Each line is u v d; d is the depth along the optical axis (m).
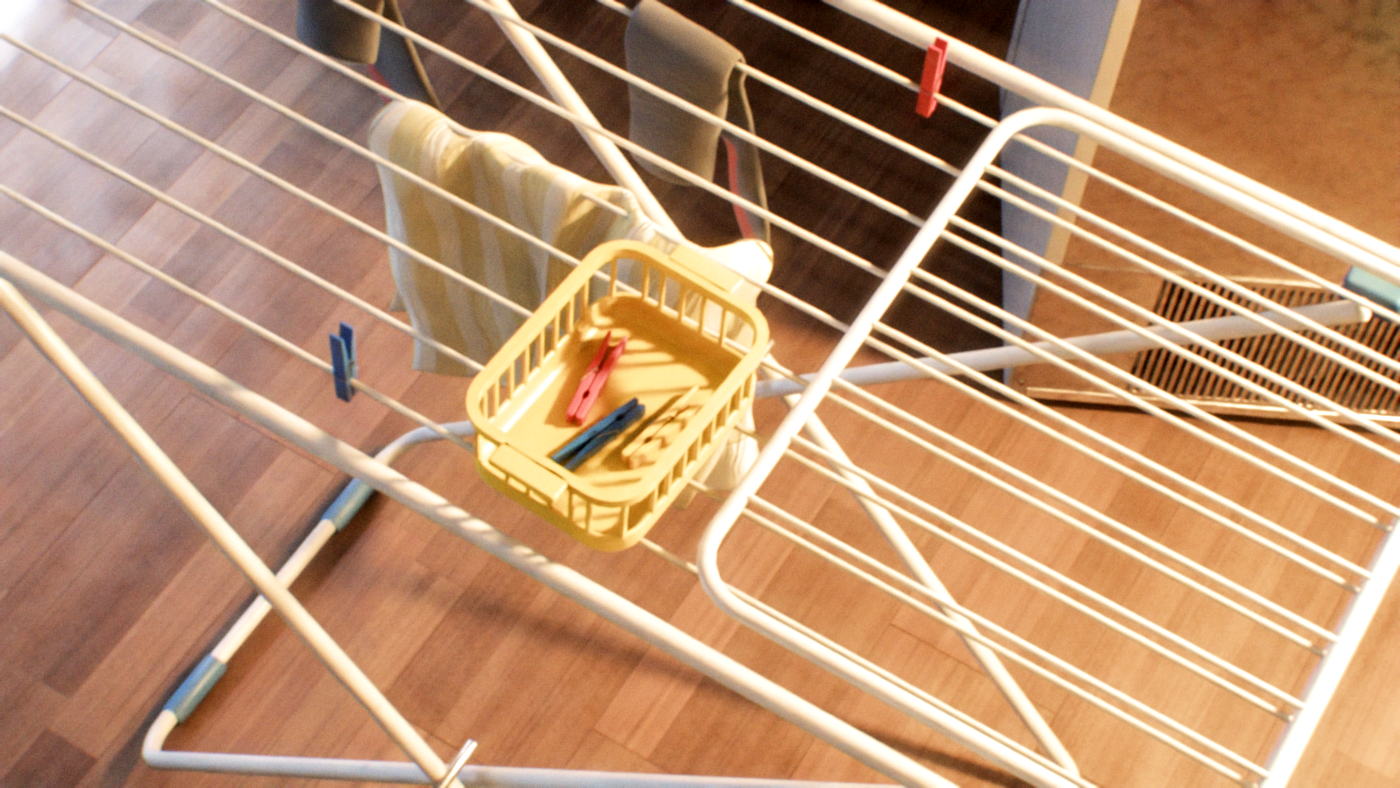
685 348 1.649
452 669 2.512
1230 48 2.262
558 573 1.547
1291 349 2.626
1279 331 1.694
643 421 1.614
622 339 1.638
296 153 2.881
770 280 2.818
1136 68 2.291
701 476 1.873
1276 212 1.726
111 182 2.840
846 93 2.986
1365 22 2.224
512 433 1.602
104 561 2.558
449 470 2.647
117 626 2.516
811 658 1.508
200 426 2.659
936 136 2.956
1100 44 2.291
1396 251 1.736
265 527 2.593
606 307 1.655
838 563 1.567
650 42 1.811
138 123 2.892
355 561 2.576
